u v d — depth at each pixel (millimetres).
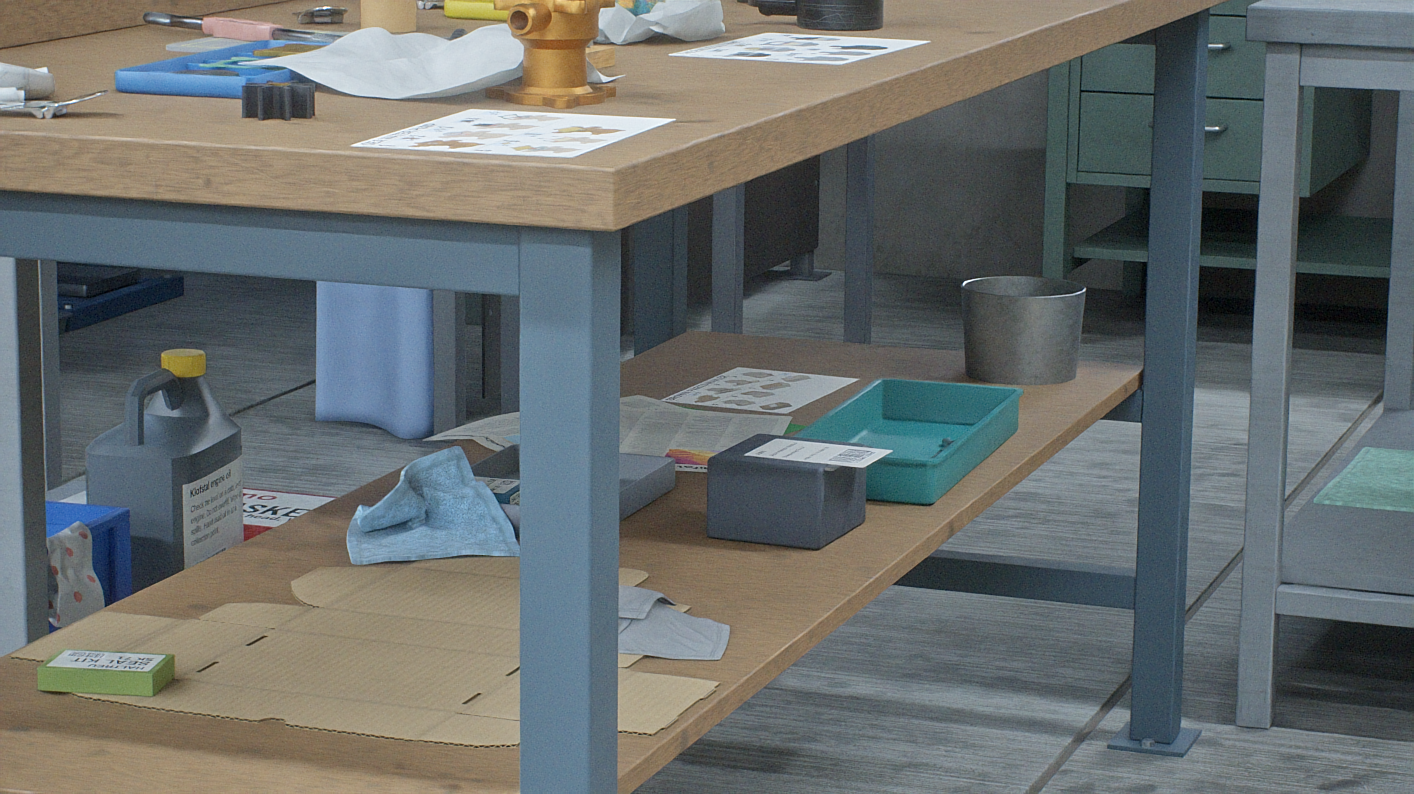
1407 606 3901
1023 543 4858
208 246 2189
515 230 2112
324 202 2120
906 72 2609
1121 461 5395
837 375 3792
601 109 2339
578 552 2133
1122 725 3993
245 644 2674
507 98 2374
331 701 2524
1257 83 6072
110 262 2216
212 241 2187
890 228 7128
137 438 3570
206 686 2558
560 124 2249
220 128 2211
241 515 3728
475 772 2370
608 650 2172
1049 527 4955
